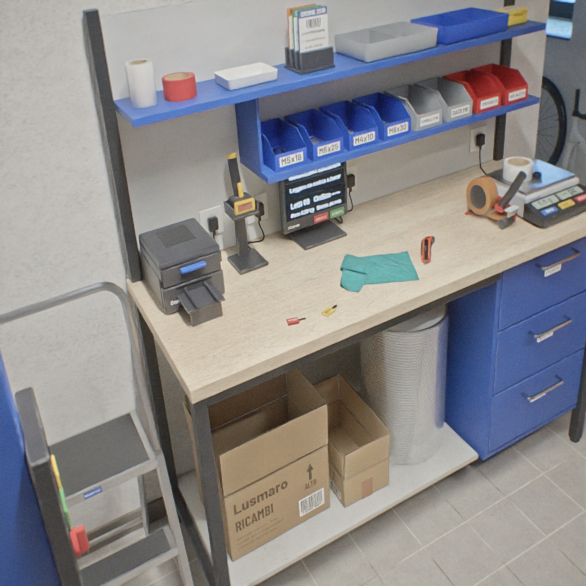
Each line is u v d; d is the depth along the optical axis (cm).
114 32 187.8
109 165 201.2
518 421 251.0
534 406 253.0
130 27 189.5
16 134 187.3
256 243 231.3
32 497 96.9
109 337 222.8
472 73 251.1
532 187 230.3
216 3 199.5
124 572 182.1
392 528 246.2
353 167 243.9
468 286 209.6
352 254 219.1
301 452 216.6
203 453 178.2
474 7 248.0
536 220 223.8
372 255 216.4
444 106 231.7
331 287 202.4
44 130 190.7
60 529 95.9
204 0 197.4
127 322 177.3
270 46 212.7
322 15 200.8
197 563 240.0
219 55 205.3
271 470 212.3
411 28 229.1
